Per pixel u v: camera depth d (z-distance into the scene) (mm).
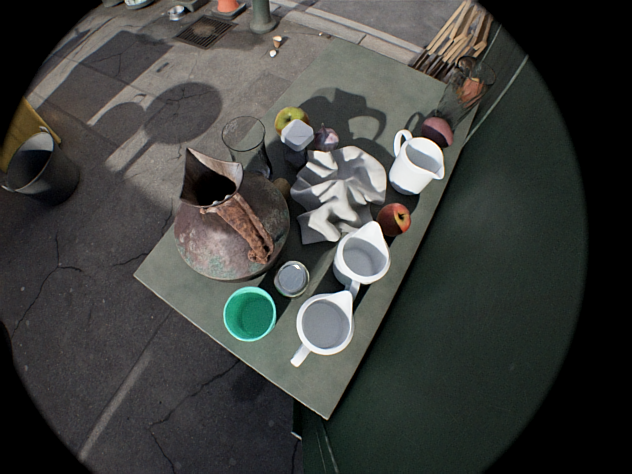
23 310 1396
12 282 1457
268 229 395
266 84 1923
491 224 271
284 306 472
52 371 1279
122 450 1152
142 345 1330
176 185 1648
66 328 1362
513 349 148
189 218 400
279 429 1189
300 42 2090
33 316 1384
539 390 109
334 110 620
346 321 411
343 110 619
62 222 1588
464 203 395
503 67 547
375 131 596
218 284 488
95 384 1262
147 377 1277
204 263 388
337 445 326
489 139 425
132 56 2129
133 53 2144
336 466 279
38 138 1488
